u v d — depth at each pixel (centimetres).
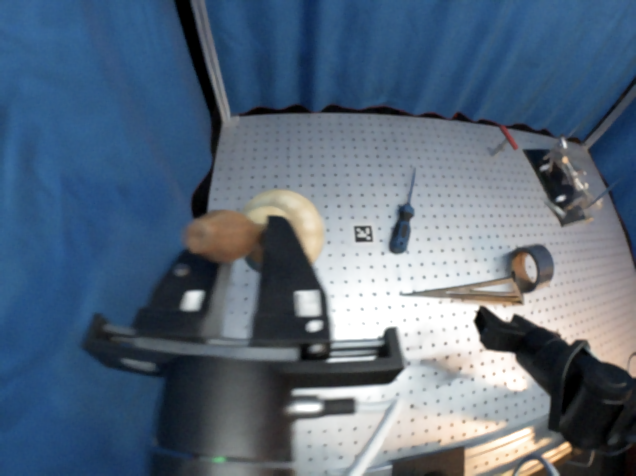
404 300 49.5
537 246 45.6
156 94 36.4
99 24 20.3
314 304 13.0
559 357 20.4
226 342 11.9
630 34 29.8
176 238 45.8
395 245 51.1
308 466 37.4
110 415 22.6
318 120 66.8
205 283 13.5
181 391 8.4
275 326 11.4
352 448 38.8
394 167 61.5
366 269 51.8
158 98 37.2
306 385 12.0
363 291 50.1
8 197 12.5
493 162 64.0
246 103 65.2
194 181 56.3
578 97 56.1
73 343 19.4
